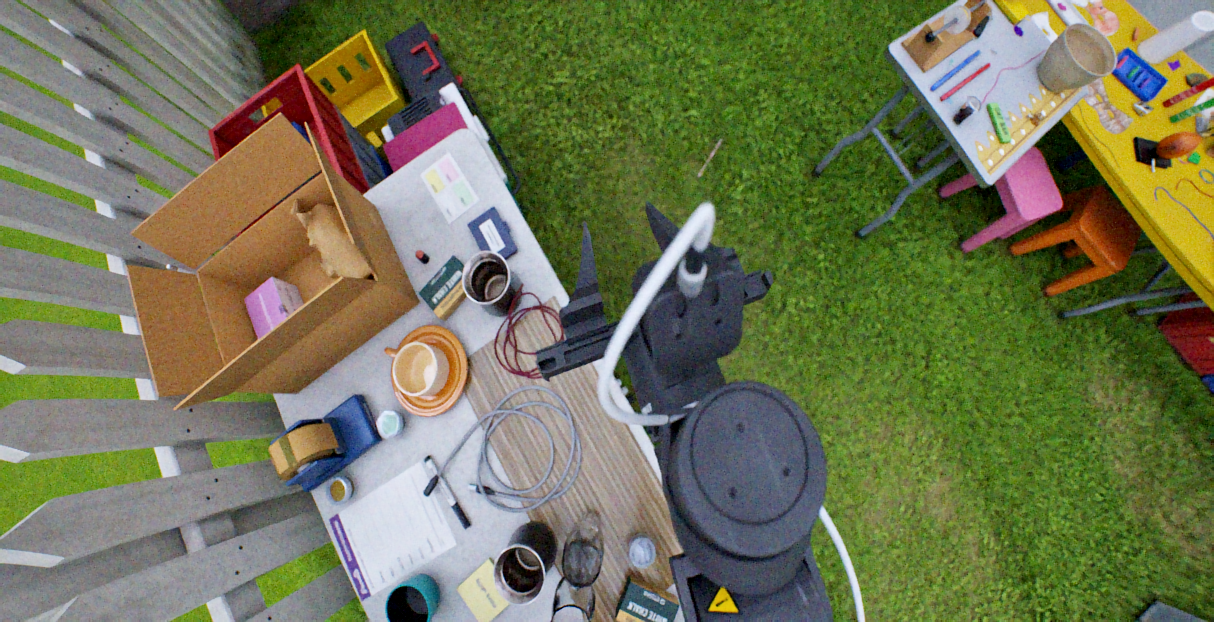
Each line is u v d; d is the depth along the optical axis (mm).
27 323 425
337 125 1034
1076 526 1310
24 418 385
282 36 1708
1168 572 1264
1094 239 1211
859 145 1570
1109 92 1097
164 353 495
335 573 724
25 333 419
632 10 1705
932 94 942
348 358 724
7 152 493
